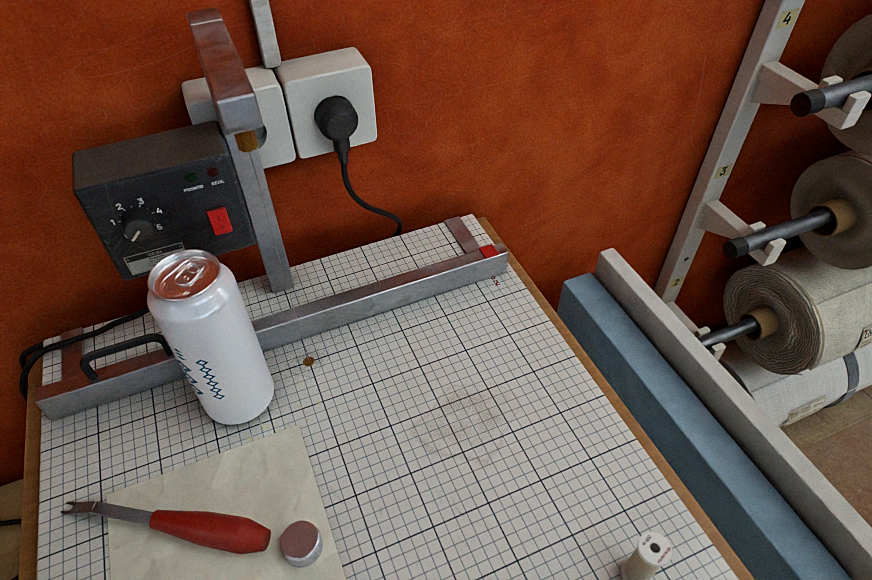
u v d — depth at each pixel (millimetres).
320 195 691
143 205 495
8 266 599
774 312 1090
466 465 521
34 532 518
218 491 509
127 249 518
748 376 1227
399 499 502
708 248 1130
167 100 549
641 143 850
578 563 464
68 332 627
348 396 571
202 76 547
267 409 563
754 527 654
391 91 635
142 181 481
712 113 866
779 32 766
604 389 606
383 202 735
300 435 543
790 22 760
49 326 667
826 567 618
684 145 891
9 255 591
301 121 570
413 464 523
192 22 446
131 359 566
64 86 508
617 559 466
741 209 1081
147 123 556
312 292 664
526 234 887
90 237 613
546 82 708
